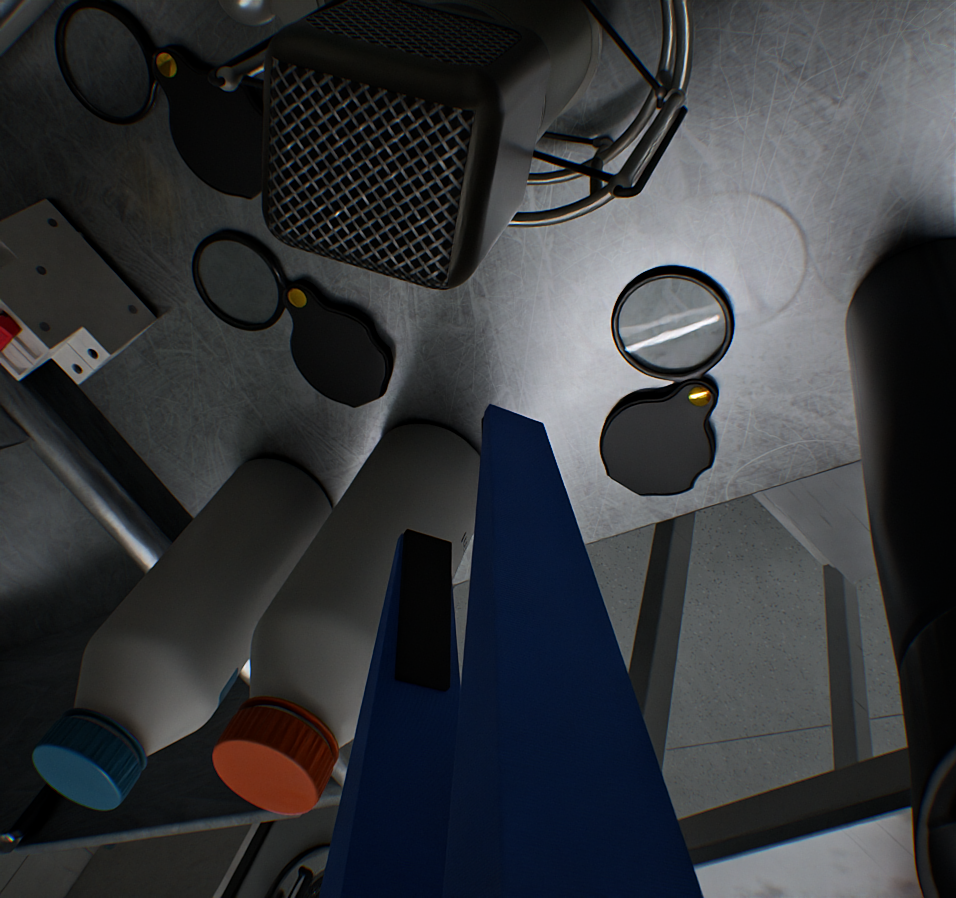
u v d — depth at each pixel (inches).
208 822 30.26
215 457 21.49
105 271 18.84
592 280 15.84
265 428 20.42
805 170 13.70
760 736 70.79
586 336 16.51
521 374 17.43
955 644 7.69
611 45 13.55
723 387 16.22
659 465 17.25
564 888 3.20
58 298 17.66
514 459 5.31
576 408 17.48
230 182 16.67
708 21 12.96
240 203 17.21
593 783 3.65
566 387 17.27
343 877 4.82
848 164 13.46
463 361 17.68
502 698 3.78
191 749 35.25
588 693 4.04
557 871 3.25
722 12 12.84
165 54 15.61
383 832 5.07
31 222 17.92
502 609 4.22
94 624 55.87
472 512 17.92
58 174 18.17
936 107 12.68
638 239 15.15
